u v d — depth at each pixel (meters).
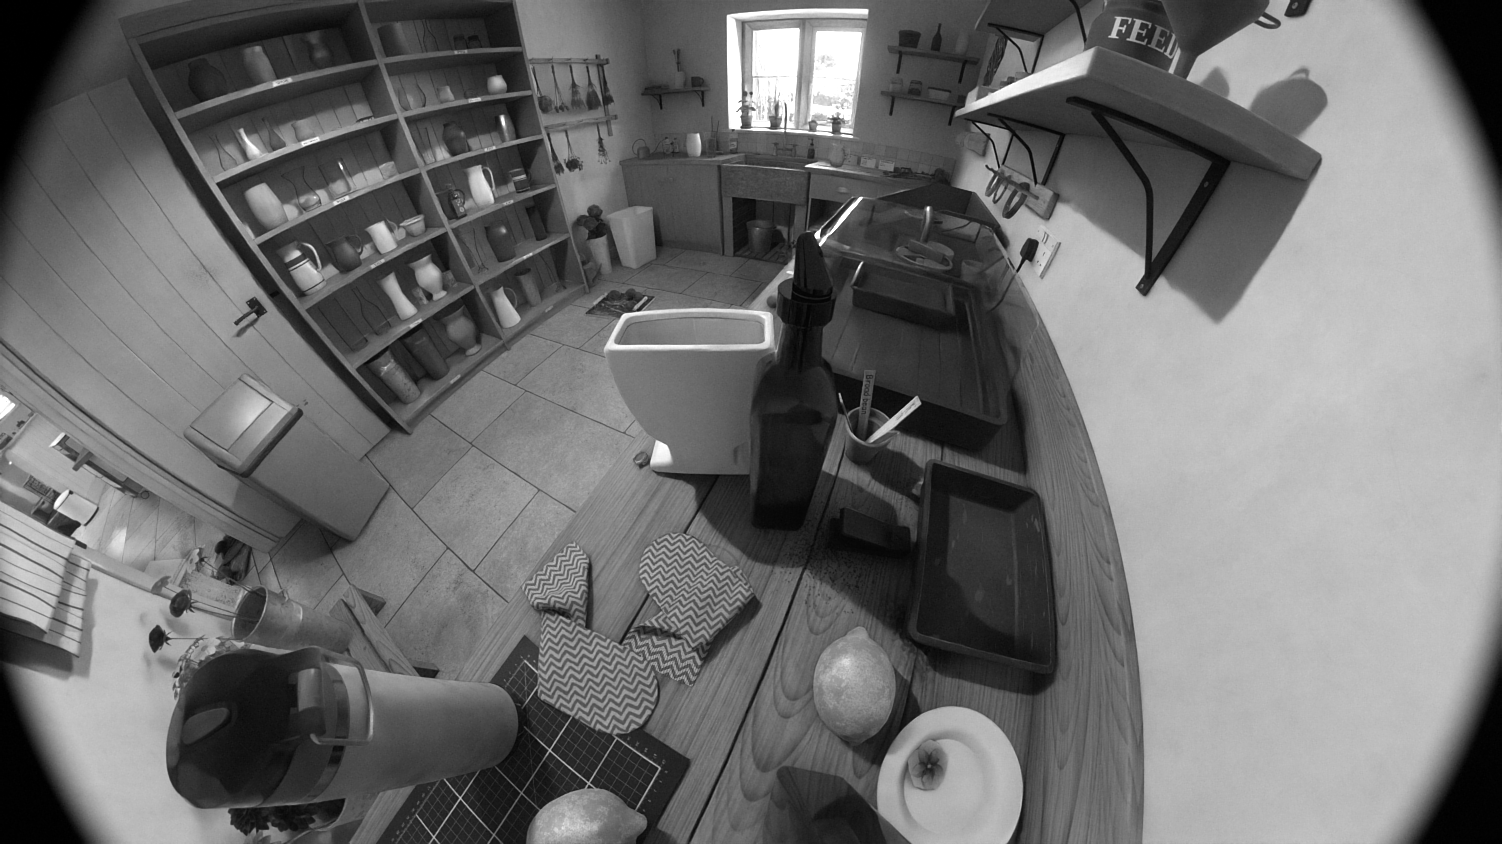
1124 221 0.324
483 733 0.185
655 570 0.359
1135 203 0.300
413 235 1.360
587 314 2.374
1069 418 0.374
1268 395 0.129
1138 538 0.228
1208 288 0.191
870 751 0.241
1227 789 0.069
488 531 1.241
